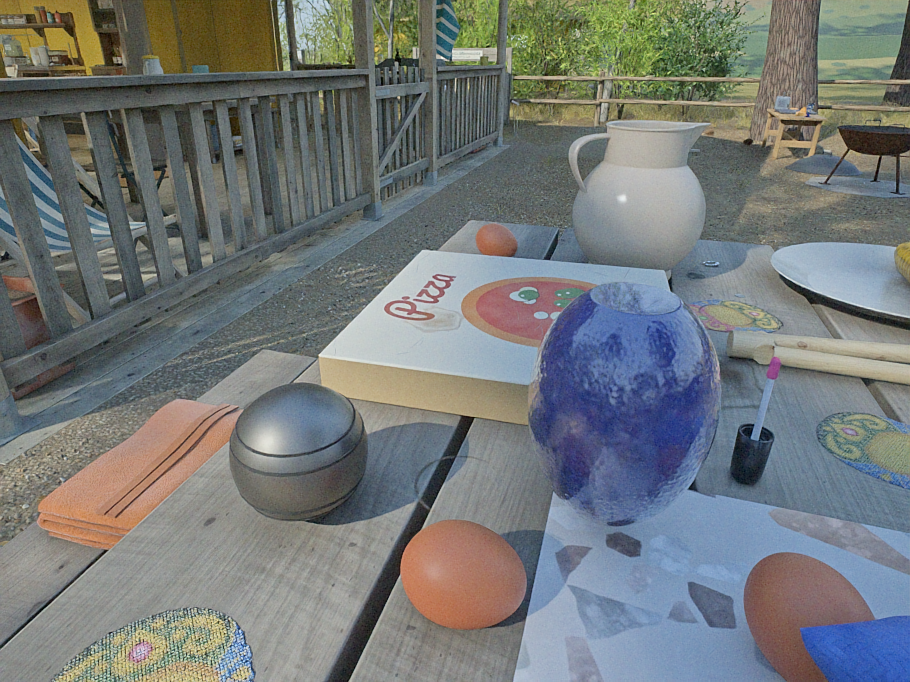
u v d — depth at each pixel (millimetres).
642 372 233
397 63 4849
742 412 406
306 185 3040
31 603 605
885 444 372
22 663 236
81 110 1712
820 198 4423
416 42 10594
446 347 421
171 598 264
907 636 183
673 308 246
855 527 301
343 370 410
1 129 1541
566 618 251
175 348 2091
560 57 9970
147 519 310
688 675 228
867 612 211
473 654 240
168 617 255
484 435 380
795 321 549
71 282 2705
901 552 286
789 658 210
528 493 329
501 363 399
